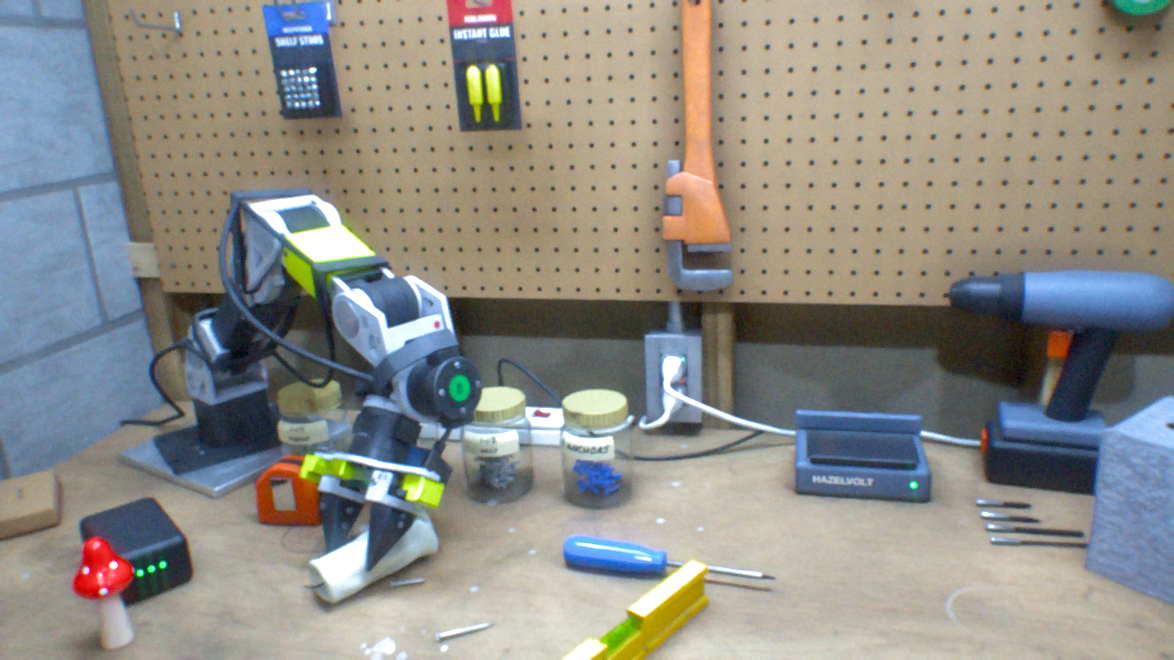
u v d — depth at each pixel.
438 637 0.732
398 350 0.783
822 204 0.986
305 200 0.929
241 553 0.887
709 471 1.013
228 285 0.805
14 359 1.077
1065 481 0.922
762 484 0.977
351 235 0.897
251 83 1.105
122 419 1.253
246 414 1.099
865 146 0.957
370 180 1.106
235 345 1.037
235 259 0.923
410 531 0.830
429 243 1.113
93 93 1.186
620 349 1.248
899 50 0.921
